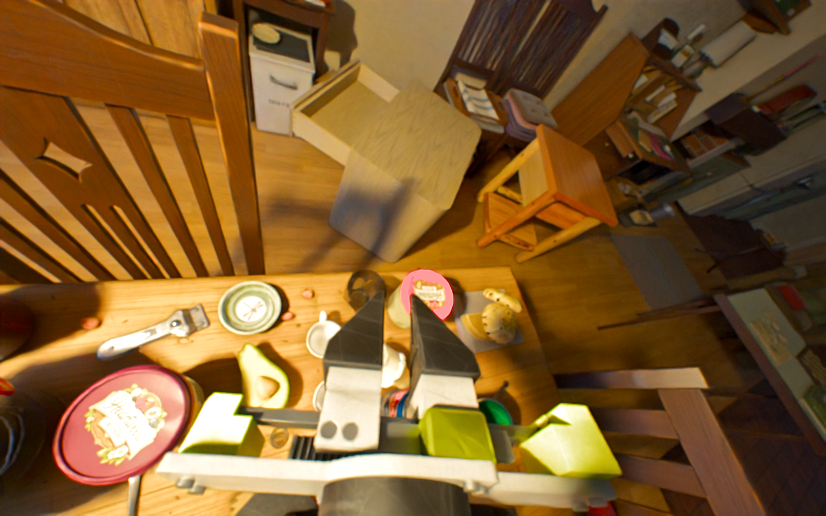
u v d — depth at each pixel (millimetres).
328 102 1242
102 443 258
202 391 384
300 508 371
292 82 1325
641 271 2681
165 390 292
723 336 2815
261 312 455
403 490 75
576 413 104
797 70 1929
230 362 416
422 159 1116
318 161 1624
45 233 382
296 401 429
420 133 1188
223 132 311
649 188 3361
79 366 350
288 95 1382
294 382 439
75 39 222
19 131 271
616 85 1893
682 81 2058
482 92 1781
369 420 96
